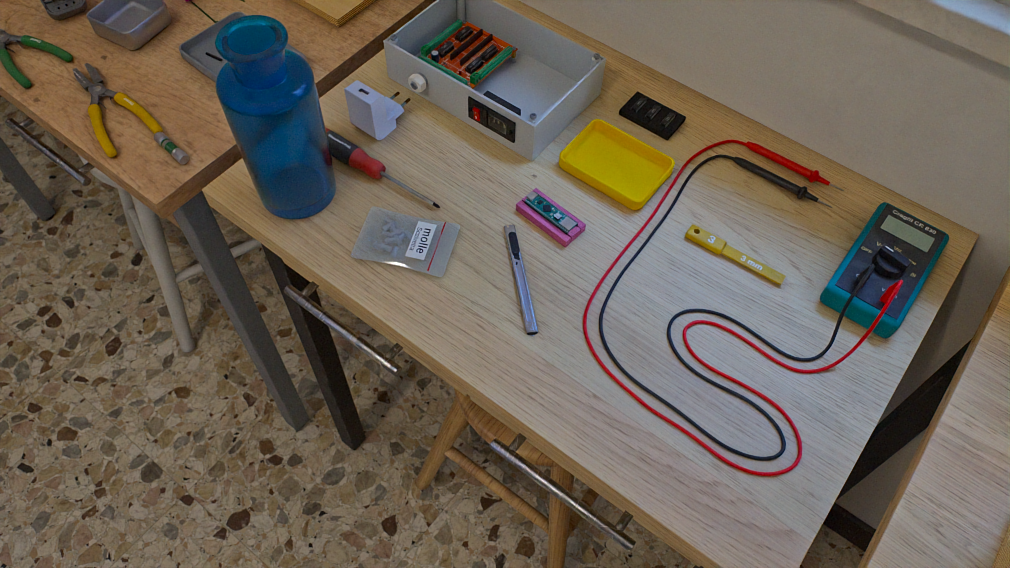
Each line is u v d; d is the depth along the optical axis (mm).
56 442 1503
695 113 929
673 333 764
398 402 1562
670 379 737
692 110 931
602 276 796
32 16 1032
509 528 1429
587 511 740
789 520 666
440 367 750
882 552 633
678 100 940
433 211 841
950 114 768
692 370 739
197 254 1033
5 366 1589
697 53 912
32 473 1469
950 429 693
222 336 1636
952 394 712
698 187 866
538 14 1023
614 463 691
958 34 677
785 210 851
